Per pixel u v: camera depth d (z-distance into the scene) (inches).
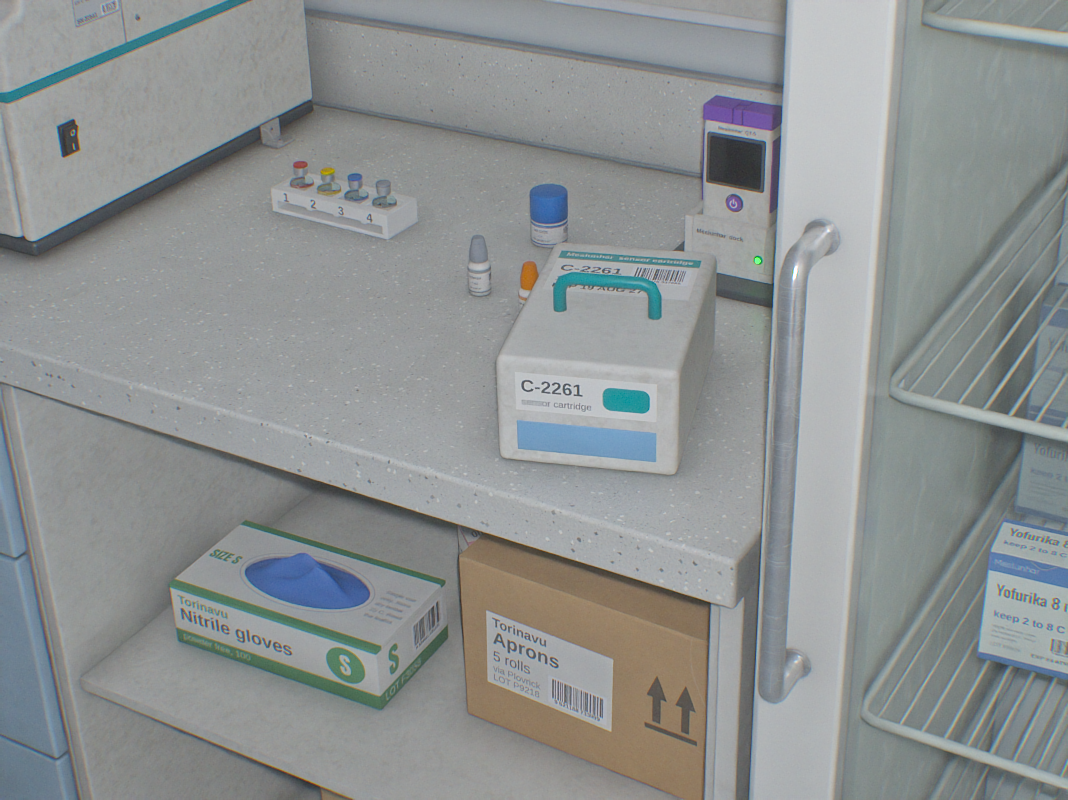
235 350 55.65
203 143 68.07
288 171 68.79
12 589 63.89
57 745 67.39
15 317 58.10
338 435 50.84
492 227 63.58
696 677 56.91
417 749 62.43
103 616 66.87
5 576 63.74
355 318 57.42
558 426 48.33
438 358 54.85
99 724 68.18
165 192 67.22
